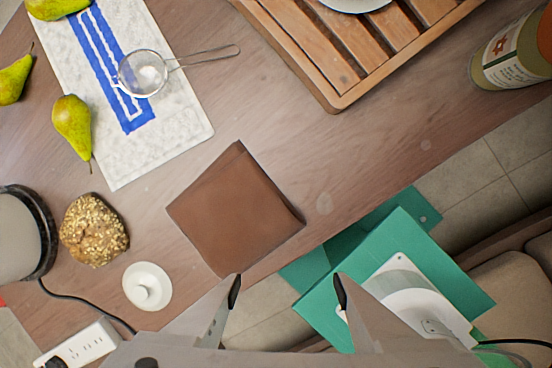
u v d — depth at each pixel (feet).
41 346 2.054
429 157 1.064
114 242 1.532
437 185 2.804
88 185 1.604
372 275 1.349
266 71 1.198
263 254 1.356
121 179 1.519
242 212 1.338
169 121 1.372
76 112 1.332
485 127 0.970
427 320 0.972
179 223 1.475
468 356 0.193
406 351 0.244
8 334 5.617
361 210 1.209
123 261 1.646
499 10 0.879
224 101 1.286
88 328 1.729
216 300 0.461
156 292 1.569
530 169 2.480
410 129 1.065
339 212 1.242
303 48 0.977
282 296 3.680
